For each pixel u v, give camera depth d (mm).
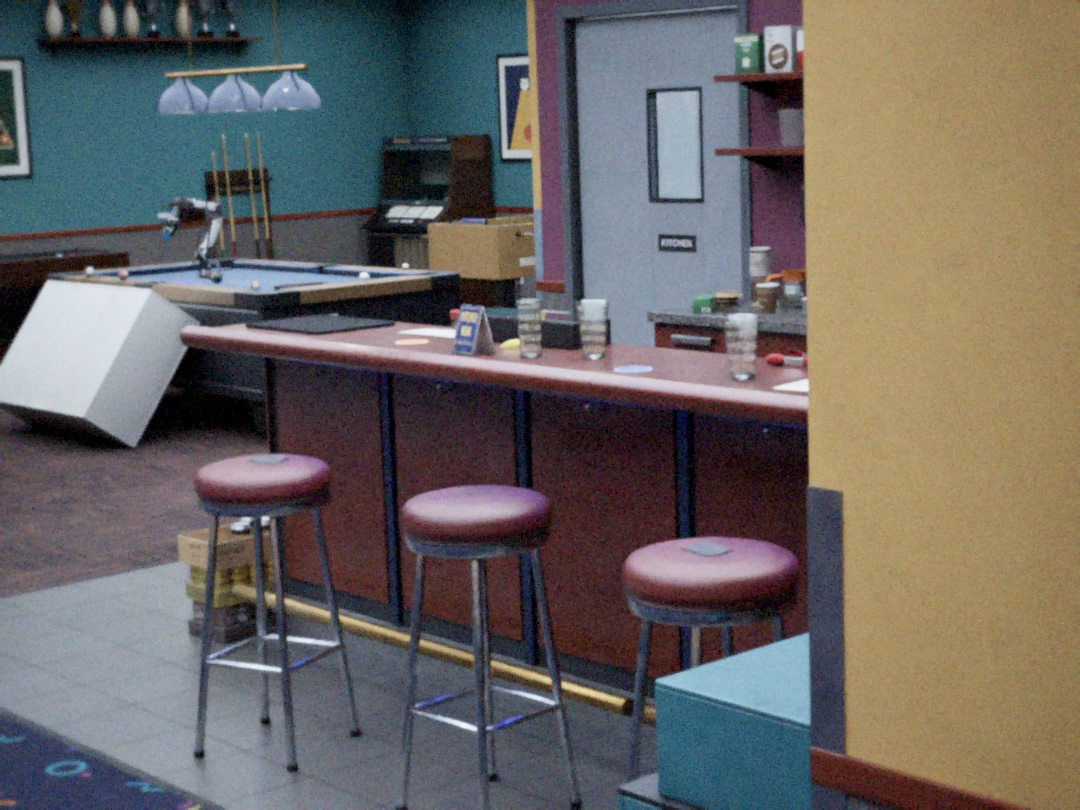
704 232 7994
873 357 2201
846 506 2259
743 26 7640
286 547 6293
